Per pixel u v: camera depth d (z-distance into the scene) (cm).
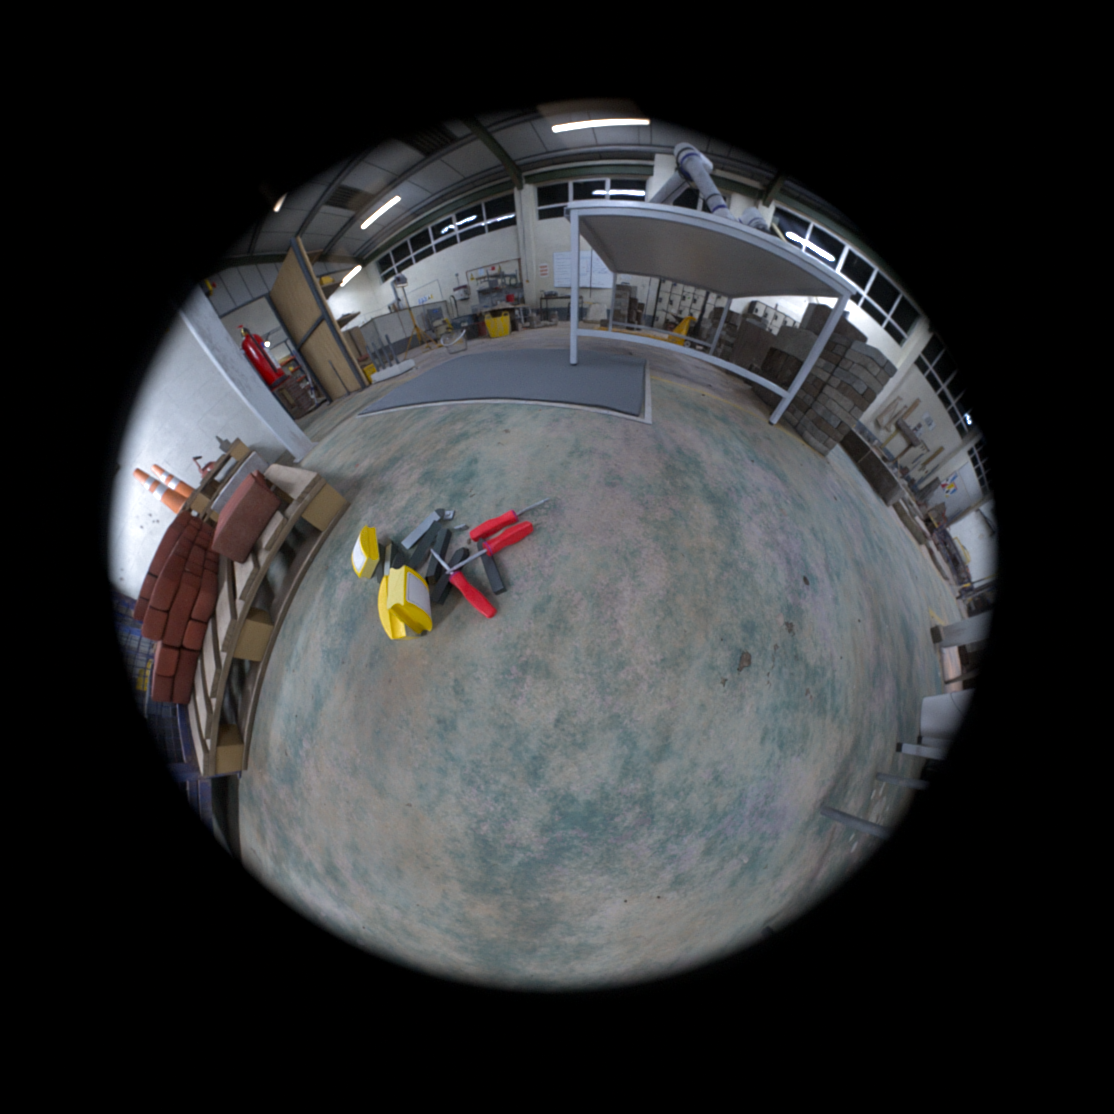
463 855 10.2
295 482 32.8
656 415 59.5
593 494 41.0
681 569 32.5
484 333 249.9
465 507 40.8
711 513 38.3
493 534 36.9
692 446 50.6
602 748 20.4
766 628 25.7
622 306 188.2
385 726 20.7
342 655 25.7
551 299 365.9
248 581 18.5
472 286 339.3
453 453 50.9
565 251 225.9
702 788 14.8
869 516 38.6
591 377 77.7
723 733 18.8
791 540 34.2
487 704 23.9
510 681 25.5
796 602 27.0
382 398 96.8
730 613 28.0
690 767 17.1
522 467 45.9
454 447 52.4
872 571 25.8
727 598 29.3
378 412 82.2
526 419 57.7
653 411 61.0
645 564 33.3
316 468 62.5
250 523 20.7
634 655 26.6
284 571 34.9
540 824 14.5
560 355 105.4
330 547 38.0
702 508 39.0
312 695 20.7
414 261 231.1
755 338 84.8
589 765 19.3
